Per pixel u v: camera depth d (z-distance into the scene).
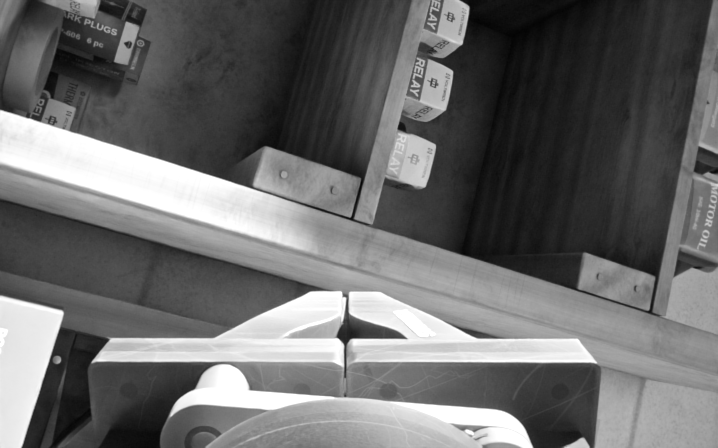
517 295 0.672
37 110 0.779
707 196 0.853
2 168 0.553
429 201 1.108
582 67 0.964
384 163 0.634
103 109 0.954
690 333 0.739
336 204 0.619
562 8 1.044
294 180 0.608
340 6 0.895
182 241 0.818
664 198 0.754
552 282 0.735
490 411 0.112
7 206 0.918
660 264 0.733
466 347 0.131
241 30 1.023
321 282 0.906
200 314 0.992
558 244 0.898
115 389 0.126
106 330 0.822
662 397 1.250
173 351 0.129
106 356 0.126
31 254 0.925
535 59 1.085
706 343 0.745
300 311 0.182
